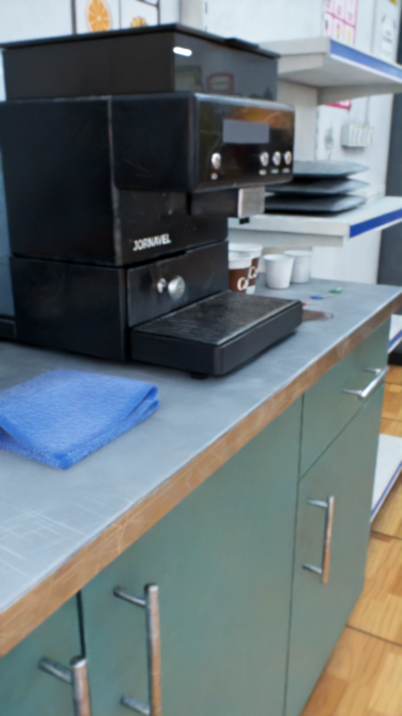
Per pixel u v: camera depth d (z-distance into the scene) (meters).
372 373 1.275
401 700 1.382
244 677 0.903
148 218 0.826
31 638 0.470
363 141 2.674
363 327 1.066
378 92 2.002
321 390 0.995
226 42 0.760
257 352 0.861
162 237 0.861
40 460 0.590
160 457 0.601
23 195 0.834
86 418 0.653
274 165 0.876
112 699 0.588
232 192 0.866
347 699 1.386
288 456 0.909
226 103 0.733
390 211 1.675
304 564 1.066
